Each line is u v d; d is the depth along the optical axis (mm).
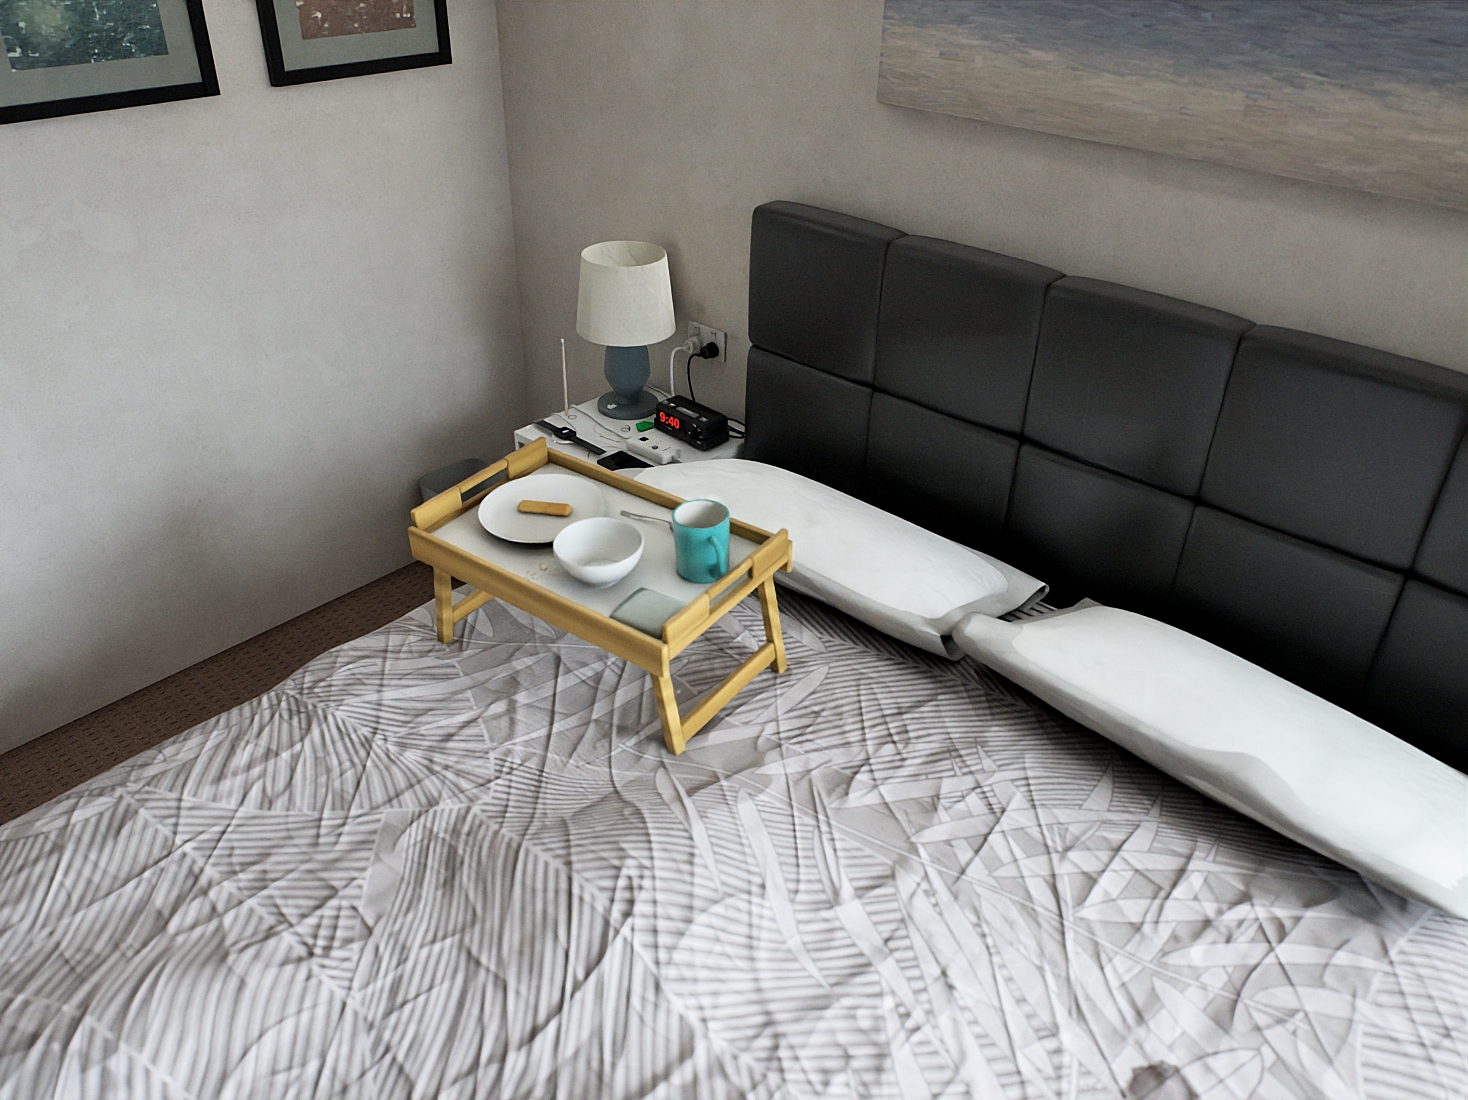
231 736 1660
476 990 1292
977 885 1450
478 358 3091
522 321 3149
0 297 2165
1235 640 1969
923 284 2107
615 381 2690
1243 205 1799
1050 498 2104
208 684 2709
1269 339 1755
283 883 1431
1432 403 1626
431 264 2868
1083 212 1975
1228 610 1955
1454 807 1503
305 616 2951
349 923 1376
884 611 1806
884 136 2176
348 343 2771
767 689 1779
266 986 1271
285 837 1499
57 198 2177
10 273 2163
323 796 1565
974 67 1967
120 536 2515
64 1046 1177
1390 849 1380
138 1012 1216
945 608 1858
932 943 1372
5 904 1382
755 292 2388
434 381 3008
